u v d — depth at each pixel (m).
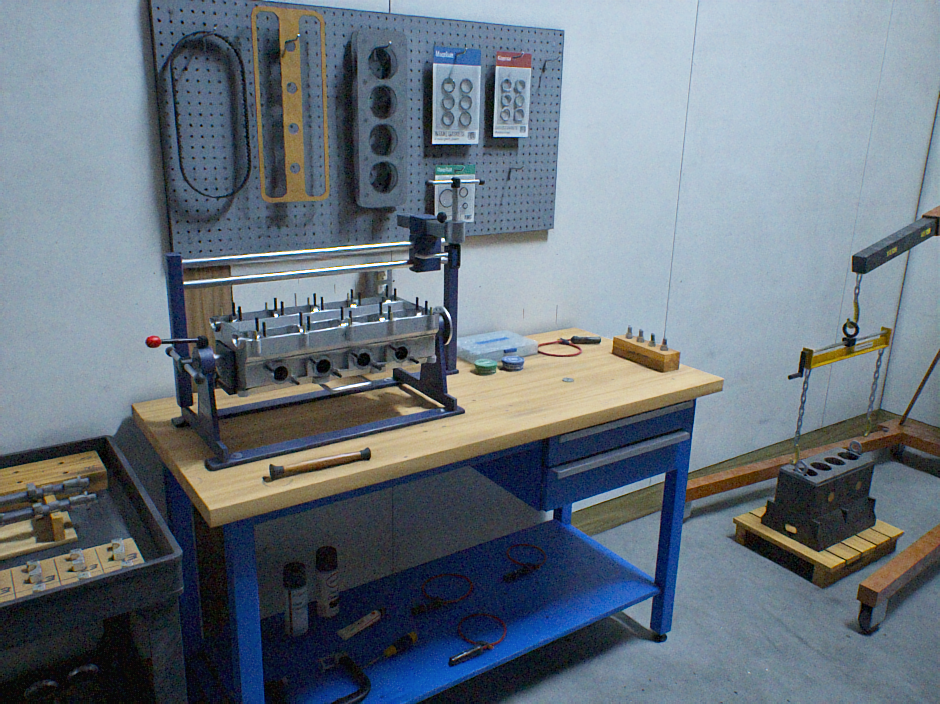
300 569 2.194
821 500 2.931
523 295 2.656
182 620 2.124
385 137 2.202
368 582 2.489
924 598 2.835
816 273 3.602
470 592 2.451
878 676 2.434
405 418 1.916
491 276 2.559
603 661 2.462
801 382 3.764
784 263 3.445
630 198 2.823
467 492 2.738
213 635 2.318
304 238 2.142
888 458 3.988
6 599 1.412
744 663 2.471
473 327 2.570
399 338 1.829
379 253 2.306
